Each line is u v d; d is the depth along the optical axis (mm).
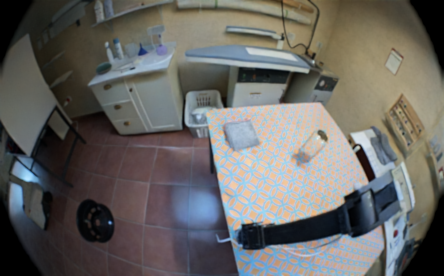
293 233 212
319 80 1257
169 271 726
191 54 991
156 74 978
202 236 967
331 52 1299
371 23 519
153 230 948
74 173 1113
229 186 492
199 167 1374
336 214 160
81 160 1245
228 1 895
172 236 940
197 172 1339
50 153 1169
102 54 1079
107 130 1584
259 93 1358
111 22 841
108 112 1151
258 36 1291
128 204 1056
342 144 634
